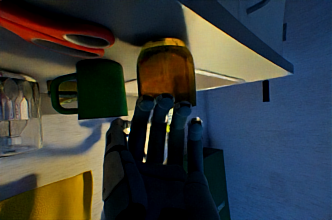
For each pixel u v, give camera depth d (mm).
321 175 968
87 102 262
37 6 152
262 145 1113
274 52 399
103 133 726
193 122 138
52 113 578
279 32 552
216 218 111
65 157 623
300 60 986
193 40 223
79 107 270
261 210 1147
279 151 1057
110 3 143
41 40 192
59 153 612
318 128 954
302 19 990
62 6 148
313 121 962
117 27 178
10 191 545
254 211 1174
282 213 1082
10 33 198
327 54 936
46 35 175
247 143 1172
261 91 1103
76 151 649
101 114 261
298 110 993
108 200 104
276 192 1085
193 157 159
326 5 953
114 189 107
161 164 154
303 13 990
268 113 1083
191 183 136
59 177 611
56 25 159
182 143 169
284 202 1068
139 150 159
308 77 968
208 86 710
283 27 584
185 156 1081
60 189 549
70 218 570
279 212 1090
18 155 550
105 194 109
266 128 1093
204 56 293
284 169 1049
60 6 148
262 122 1106
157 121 171
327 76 933
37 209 517
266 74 522
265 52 345
